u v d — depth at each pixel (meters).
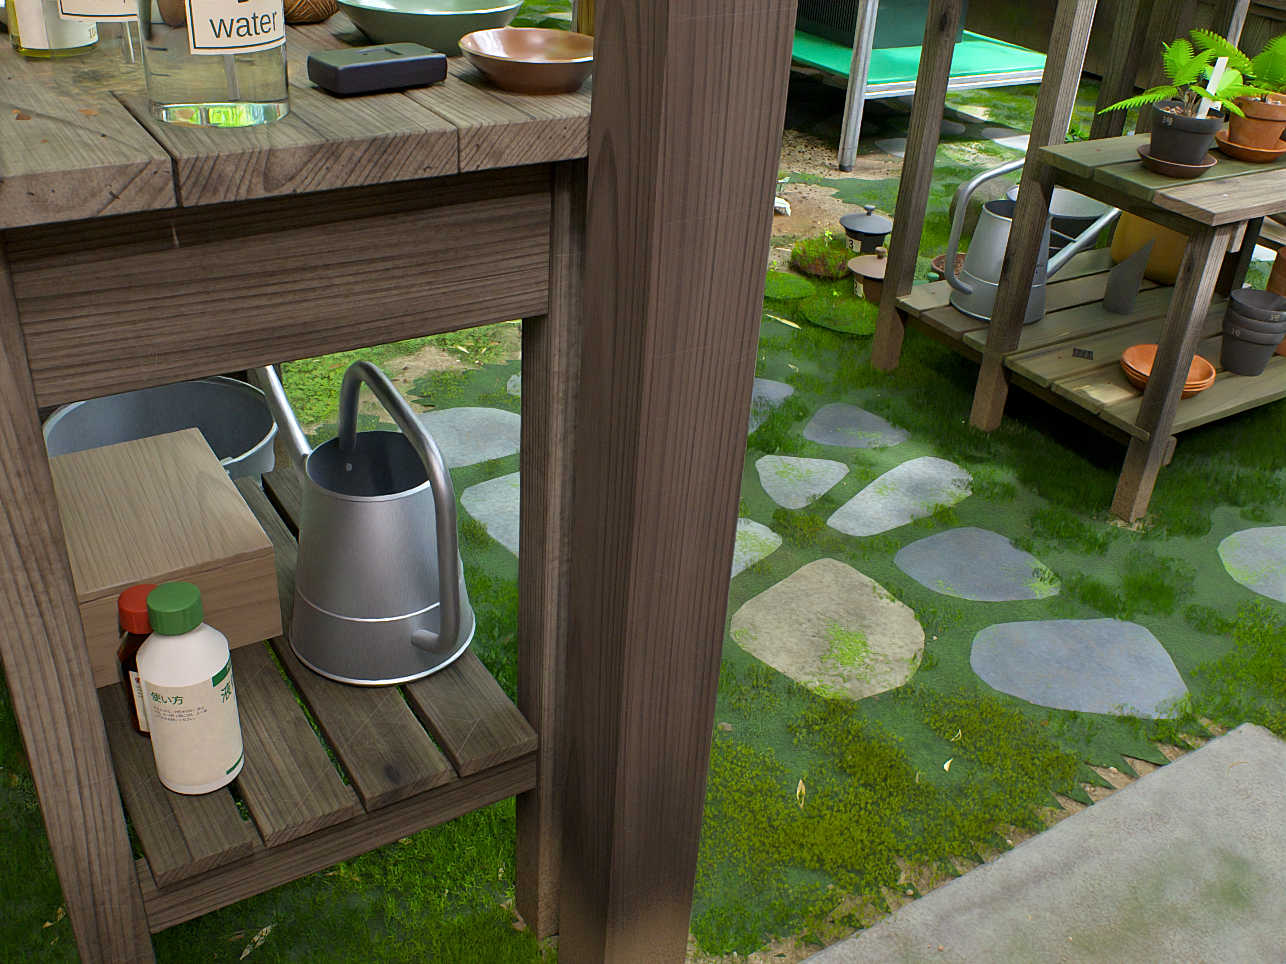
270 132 0.627
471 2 0.855
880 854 1.188
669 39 0.614
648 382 0.709
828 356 2.171
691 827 0.933
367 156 0.636
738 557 1.618
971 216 2.719
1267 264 2.748
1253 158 1.701
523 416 0.857
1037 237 1.803
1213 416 1.762
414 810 0.936
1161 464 1.727
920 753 1.323
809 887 1.157
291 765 0.916
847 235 2.603
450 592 0.905
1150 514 1.774
